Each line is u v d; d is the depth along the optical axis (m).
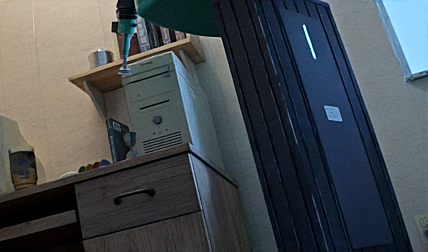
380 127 2.040
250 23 1.125
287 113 1.037
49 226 1.633
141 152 1.740
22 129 2.437
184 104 1.759
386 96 2.068
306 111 1.085
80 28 2.514
